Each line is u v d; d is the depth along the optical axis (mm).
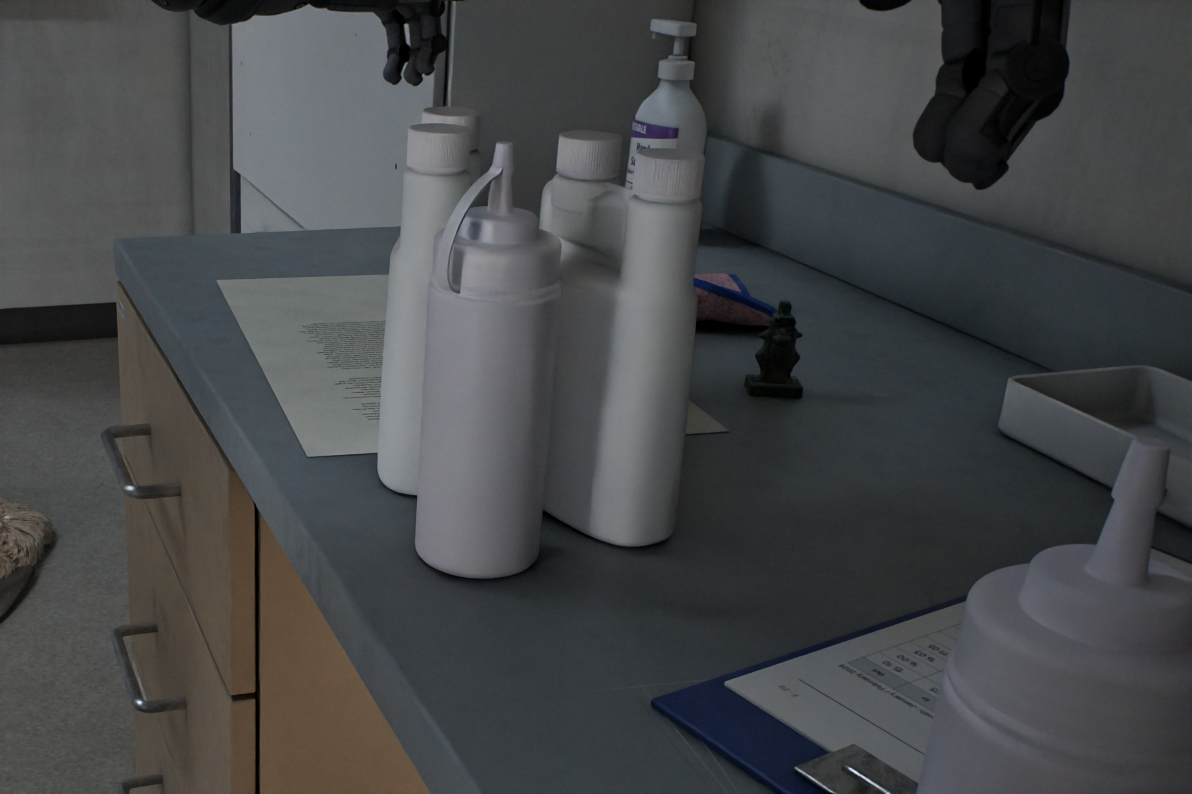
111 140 3771
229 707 945
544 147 1401
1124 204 926
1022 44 266
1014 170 1015
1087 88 946
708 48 1377
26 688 2267
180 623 1107
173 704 1116
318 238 1278
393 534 706
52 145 3731
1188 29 868
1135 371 879
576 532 714
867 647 602
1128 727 289
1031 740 299
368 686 626
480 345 615
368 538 701
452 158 681
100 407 3460
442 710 558
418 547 675
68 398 3513
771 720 550
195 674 1063
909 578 677
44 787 2025
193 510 1003
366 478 771
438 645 605
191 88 3758
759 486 776
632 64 1395
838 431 858
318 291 1112
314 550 693
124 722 2185
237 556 901
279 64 1877
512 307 608
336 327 1025
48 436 3274
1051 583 302
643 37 1387
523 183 1410
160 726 1277
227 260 1196
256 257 1208
